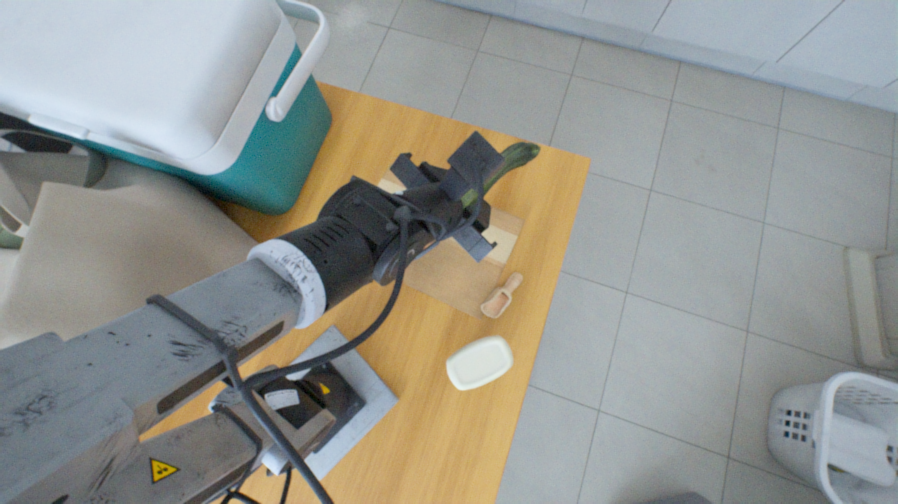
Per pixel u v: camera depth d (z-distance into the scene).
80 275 0.344
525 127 1.627
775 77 1.611
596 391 1.343
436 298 0.543
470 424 0.503
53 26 0.384
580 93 1.660
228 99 0.398
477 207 0.309
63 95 0.362
